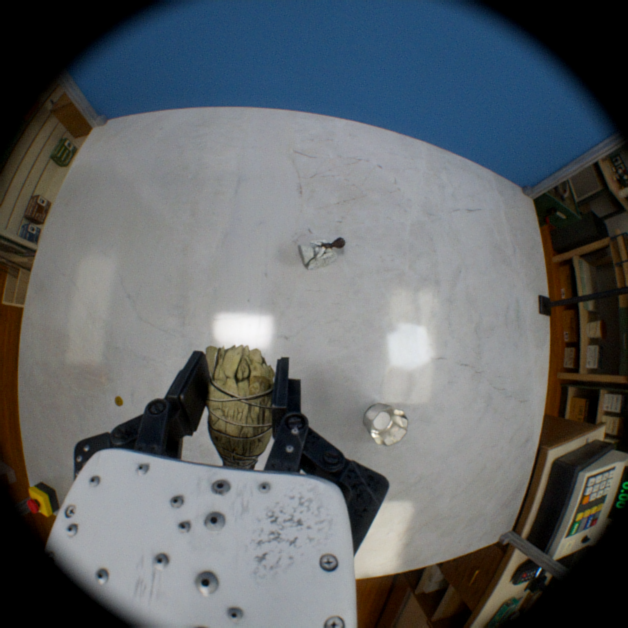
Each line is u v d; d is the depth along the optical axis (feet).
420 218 1.751
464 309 1.718
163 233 1.481
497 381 1.703
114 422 1.293
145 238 1.459
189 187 1.538
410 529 1.477
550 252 5.849
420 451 1.556
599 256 4.909
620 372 3.220
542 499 1.637
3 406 3.134
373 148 1.778
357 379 1.552
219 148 1.602
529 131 1.303
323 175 1.681
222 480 0.210
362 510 0.237
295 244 1.593
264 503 0.196
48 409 1.190
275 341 1.511
